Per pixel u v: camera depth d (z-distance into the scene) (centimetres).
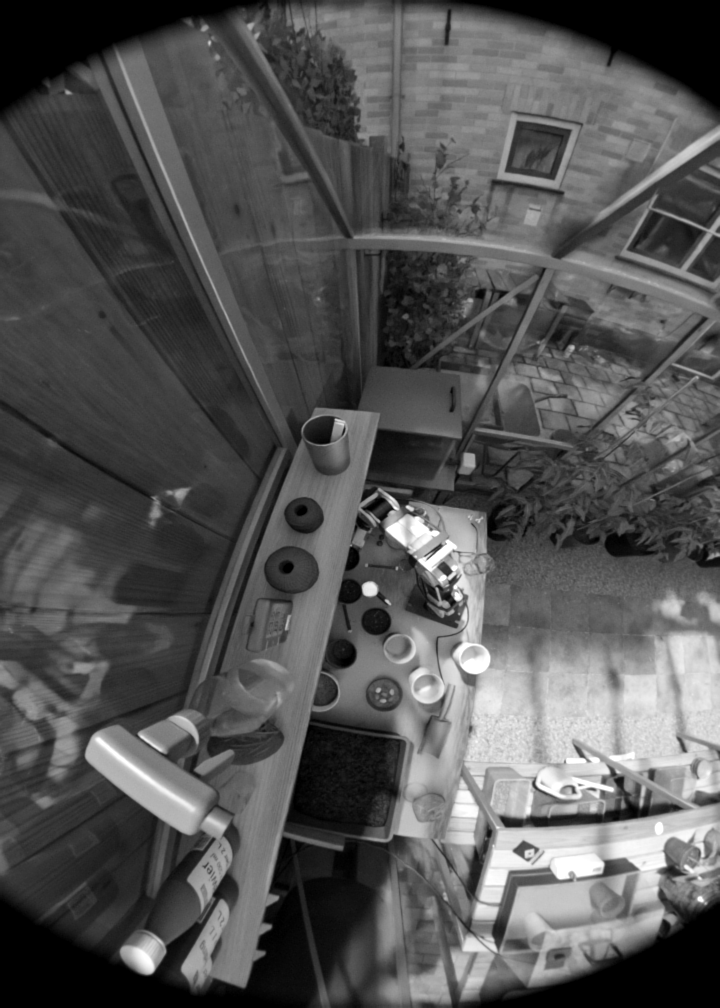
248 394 37.3
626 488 184.2
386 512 57.7
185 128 12.3
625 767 74.4
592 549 163.7
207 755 27.7
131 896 15.0
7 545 12.7
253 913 15.9
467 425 138.1
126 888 14.9
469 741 117.3
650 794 69.0
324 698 64.1
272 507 59.5
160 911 9.2
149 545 26.7
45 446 14.6
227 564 44.2
